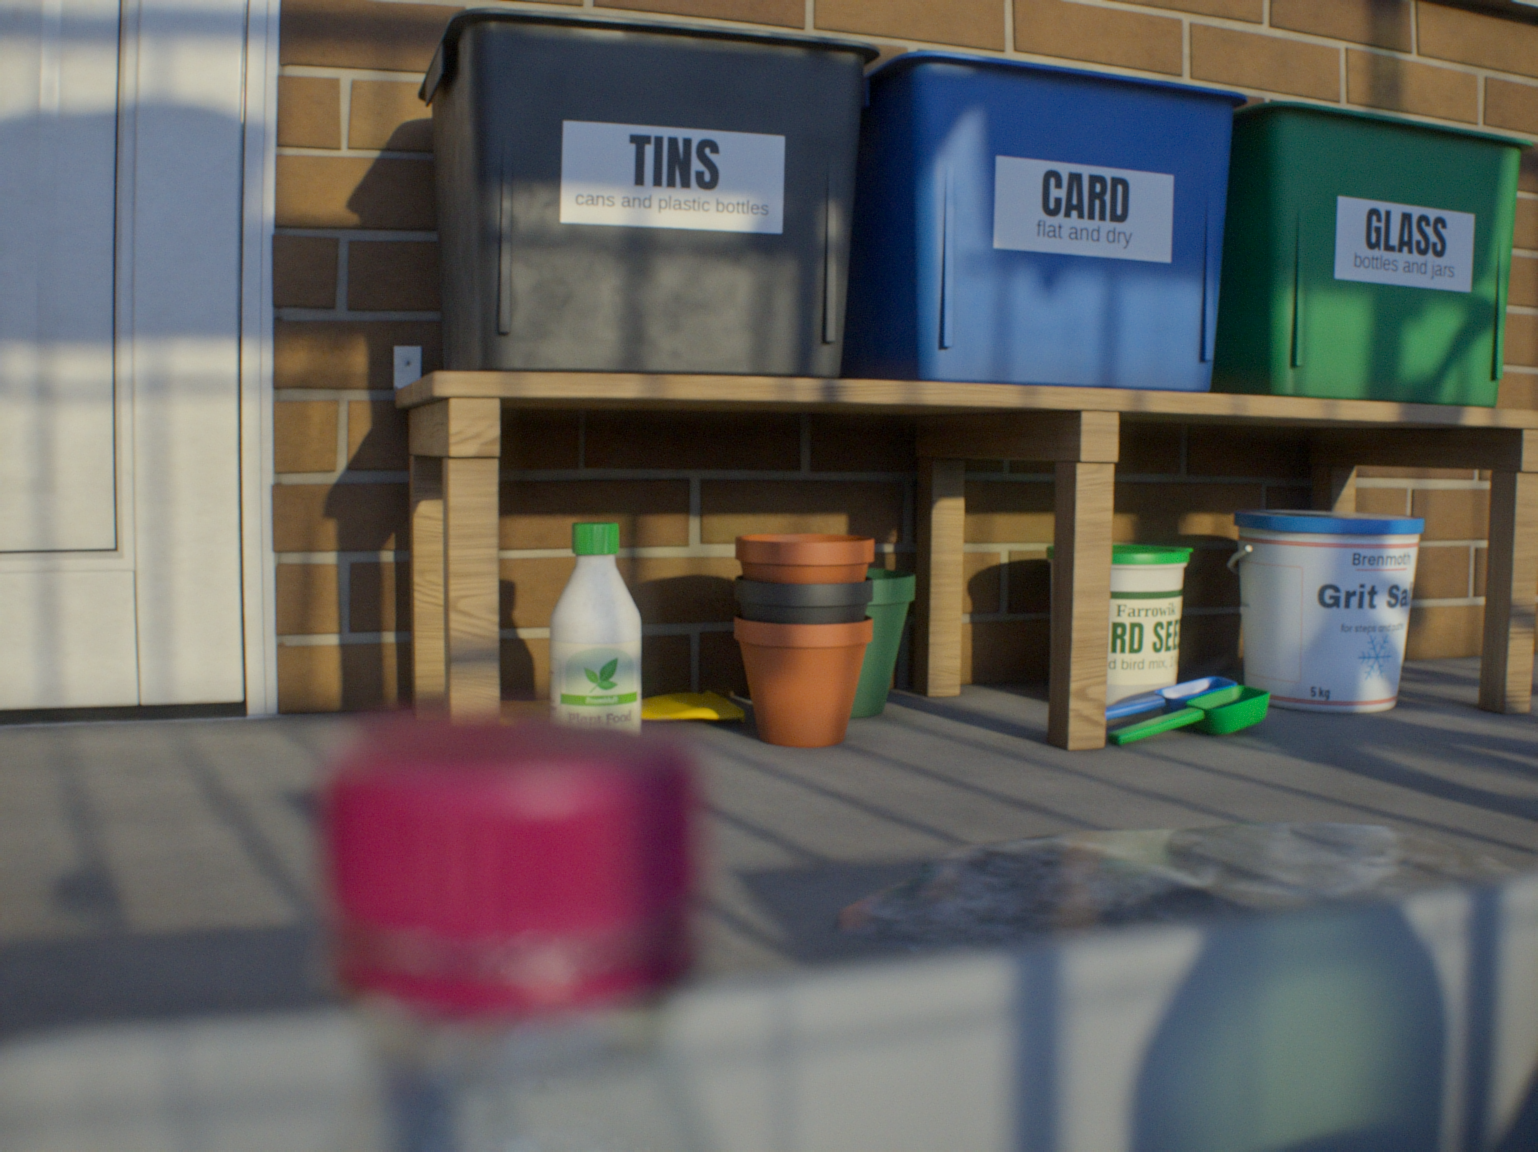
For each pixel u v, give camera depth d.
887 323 1.211
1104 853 0.879
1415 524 1.349
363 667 1.333
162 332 1.251
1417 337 1.305
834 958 0.701
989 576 1.526
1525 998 0.275
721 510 1.428
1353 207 1.260
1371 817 0.966
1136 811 0.991
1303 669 1.369
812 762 1.148
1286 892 0.793
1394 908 0.262
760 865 0.861
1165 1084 0.247
